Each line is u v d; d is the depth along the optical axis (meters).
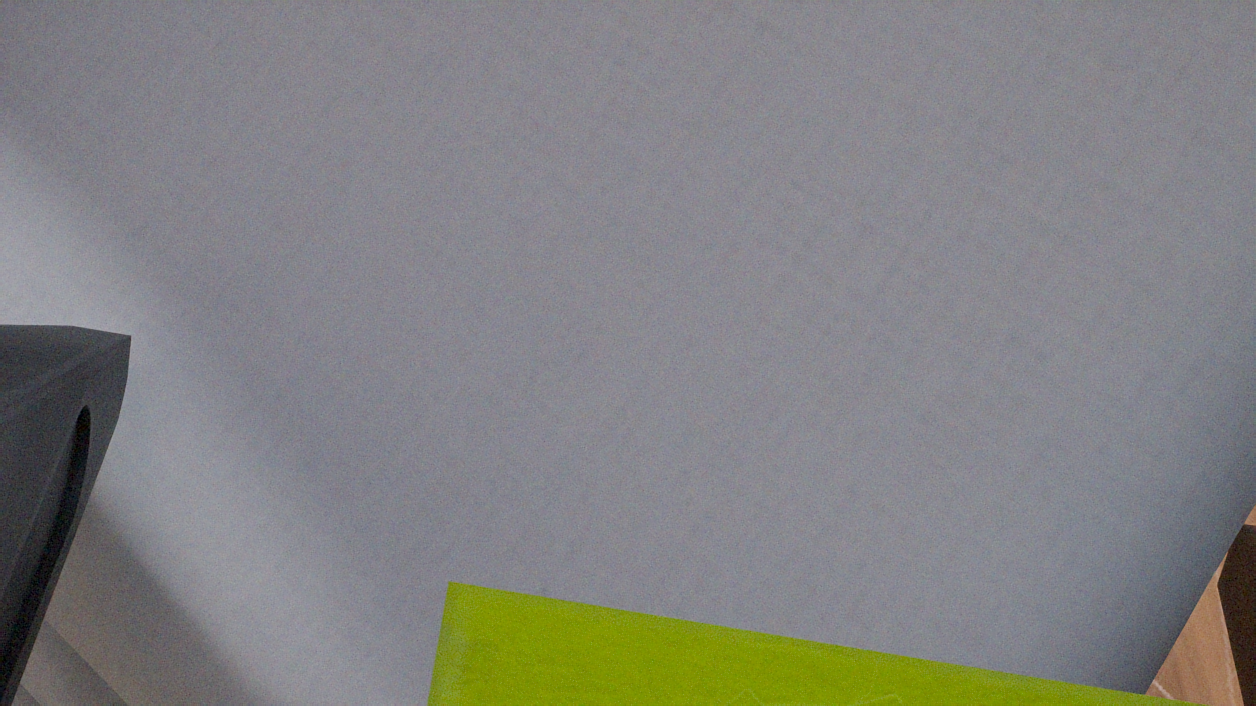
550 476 0.151
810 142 0.149
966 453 0.139
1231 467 0.139
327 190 0.165
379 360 0.158
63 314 0.168
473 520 0.152
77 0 0.180
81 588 0.161
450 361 0.156
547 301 0.155
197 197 0.168
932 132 0.145
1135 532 0.138
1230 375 0.137
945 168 0.144
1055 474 0.137
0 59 0.180
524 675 0.072
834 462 0.143
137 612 0.158
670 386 0.149
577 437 0.151
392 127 0.164
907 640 0.139
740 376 0.147
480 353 0.156
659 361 0.150
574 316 0.154
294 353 0.161
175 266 0.167
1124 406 0.137
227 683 0.154
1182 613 0.143
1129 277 0.137
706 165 0.152
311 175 0.166
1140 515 0.137
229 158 0.169
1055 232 0.139
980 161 0.143
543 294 0.155
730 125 0.152
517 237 0.157
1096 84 0.140
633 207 0.154
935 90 0.145
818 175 0.148
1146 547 0.138
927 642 0.138
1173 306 0.136
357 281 0.161
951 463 0.139
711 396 0.148
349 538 0.154
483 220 0.159
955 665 0.077
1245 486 0.141
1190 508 0.139
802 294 0.147
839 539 0.142
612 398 0.151
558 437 0.151
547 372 0.153
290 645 0.153
